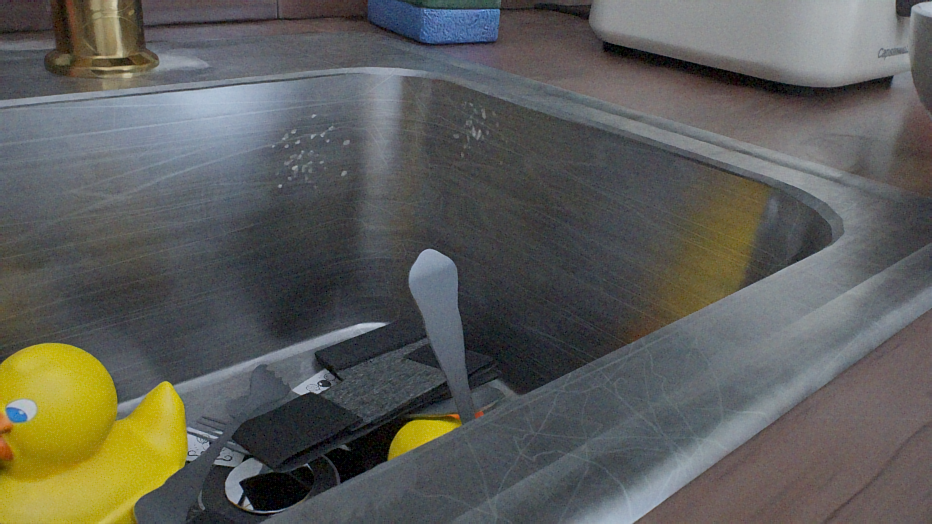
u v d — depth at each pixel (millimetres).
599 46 599
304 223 459
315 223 465
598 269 396
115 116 371
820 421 175
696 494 150
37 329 375
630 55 574
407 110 466
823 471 159
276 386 405
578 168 395
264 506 355
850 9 456
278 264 456
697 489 151
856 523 146
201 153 405
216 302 436
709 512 146
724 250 343
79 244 377
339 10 626
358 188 476
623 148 373
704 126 403
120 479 301
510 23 670
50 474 287
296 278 467
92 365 290
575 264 406
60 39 385
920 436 172
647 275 375
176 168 398
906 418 178
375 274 499
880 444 169
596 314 402
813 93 501
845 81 485
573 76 491
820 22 458
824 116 445
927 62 322
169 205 401
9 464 280
